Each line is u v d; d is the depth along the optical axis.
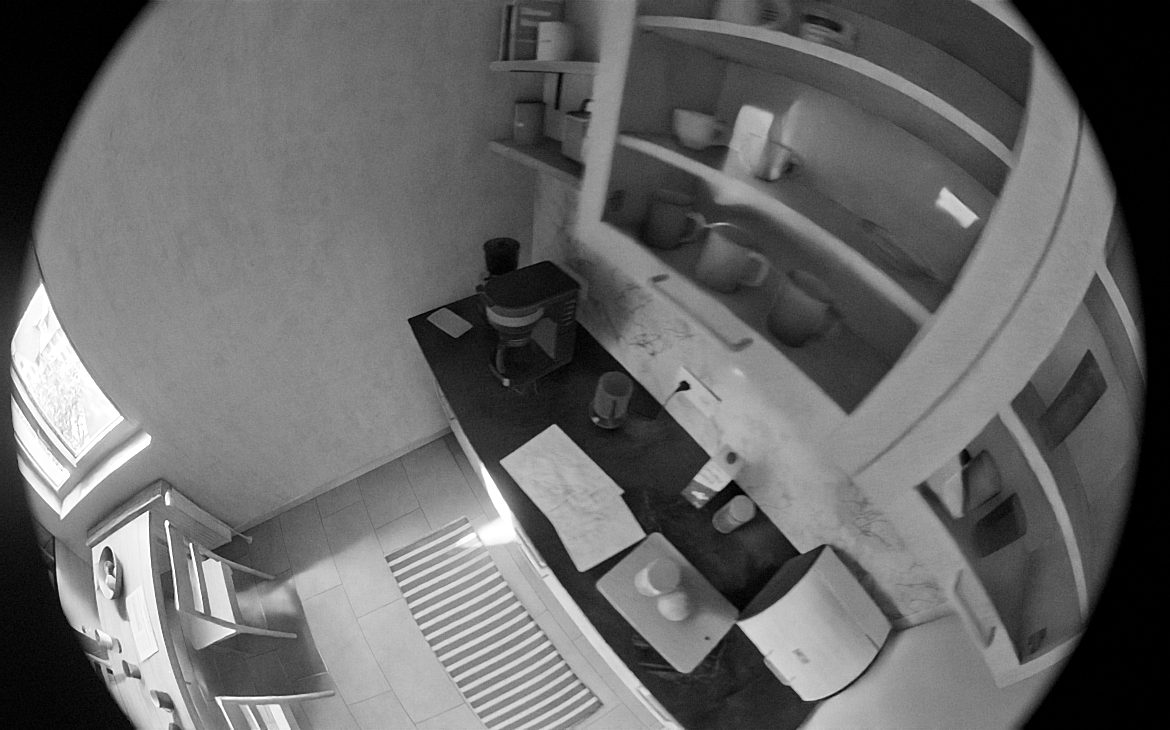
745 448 0.914
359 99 0.666
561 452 1.010
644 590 0.706
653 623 0.691
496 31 0.731
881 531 0.583
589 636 1.163
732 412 0.912
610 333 1.258
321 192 0.785
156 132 0.240
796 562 0.739
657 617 0.702
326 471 1.528
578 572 0.783
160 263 0.475
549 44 0.645
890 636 0.529
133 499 0.574
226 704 0.282
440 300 1.373
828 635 0.535
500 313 0.933
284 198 0.710
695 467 1.019
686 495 0.943
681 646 0.651
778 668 0.592
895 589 0.550
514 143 0.971
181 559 0.549
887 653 0.479
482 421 1.048
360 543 1.464
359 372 1.324
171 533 0.563
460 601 1.375
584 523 0.872
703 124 0.444
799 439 0.746
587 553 0.818
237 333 0.830
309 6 0.346
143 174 0.276
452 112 0.874
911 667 0.351
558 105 0.958
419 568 1.445
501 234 1.341
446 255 1.249
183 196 0.441
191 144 0.371
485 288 0.950
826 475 0.702
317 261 0.919
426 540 1.548
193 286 0.615
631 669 0.623
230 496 1.125
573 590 0.751
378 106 0.718
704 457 1.046
